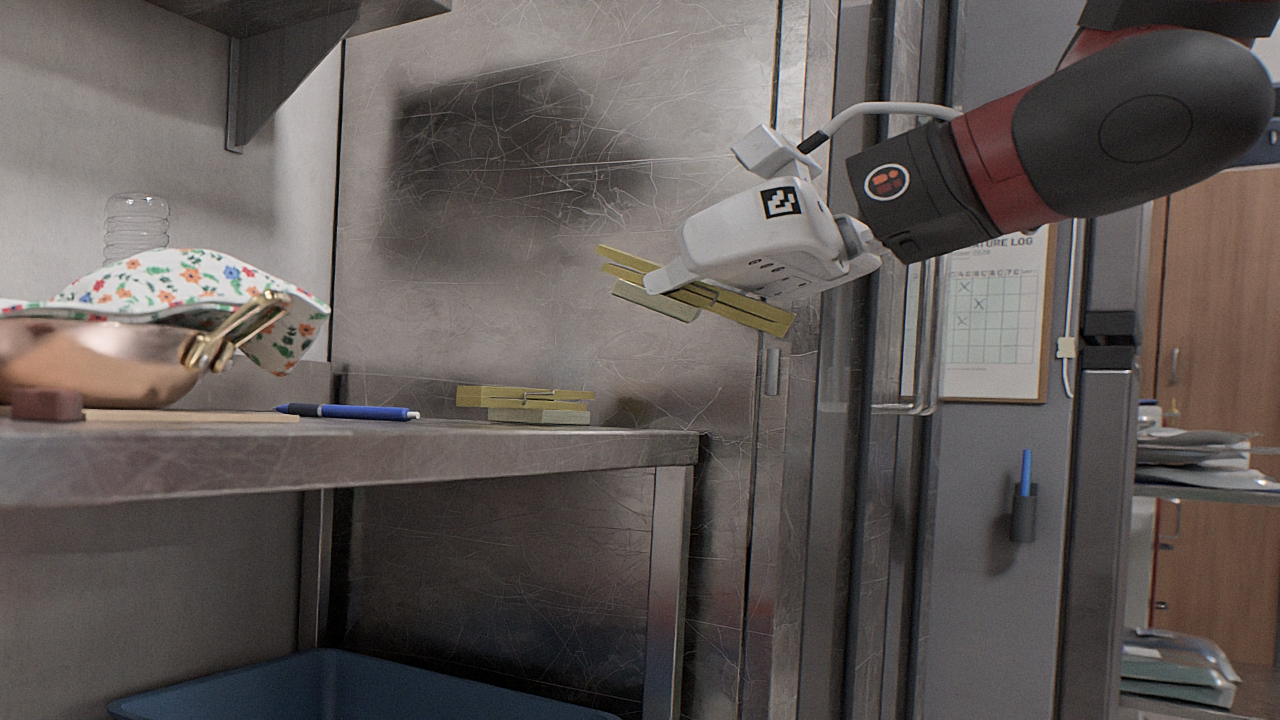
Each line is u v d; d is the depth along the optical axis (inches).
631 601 39.16
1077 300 62.19
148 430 17.02
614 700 39.56
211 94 42.49
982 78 65.43
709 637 37.24
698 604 37.51
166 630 42.15
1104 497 61.25
